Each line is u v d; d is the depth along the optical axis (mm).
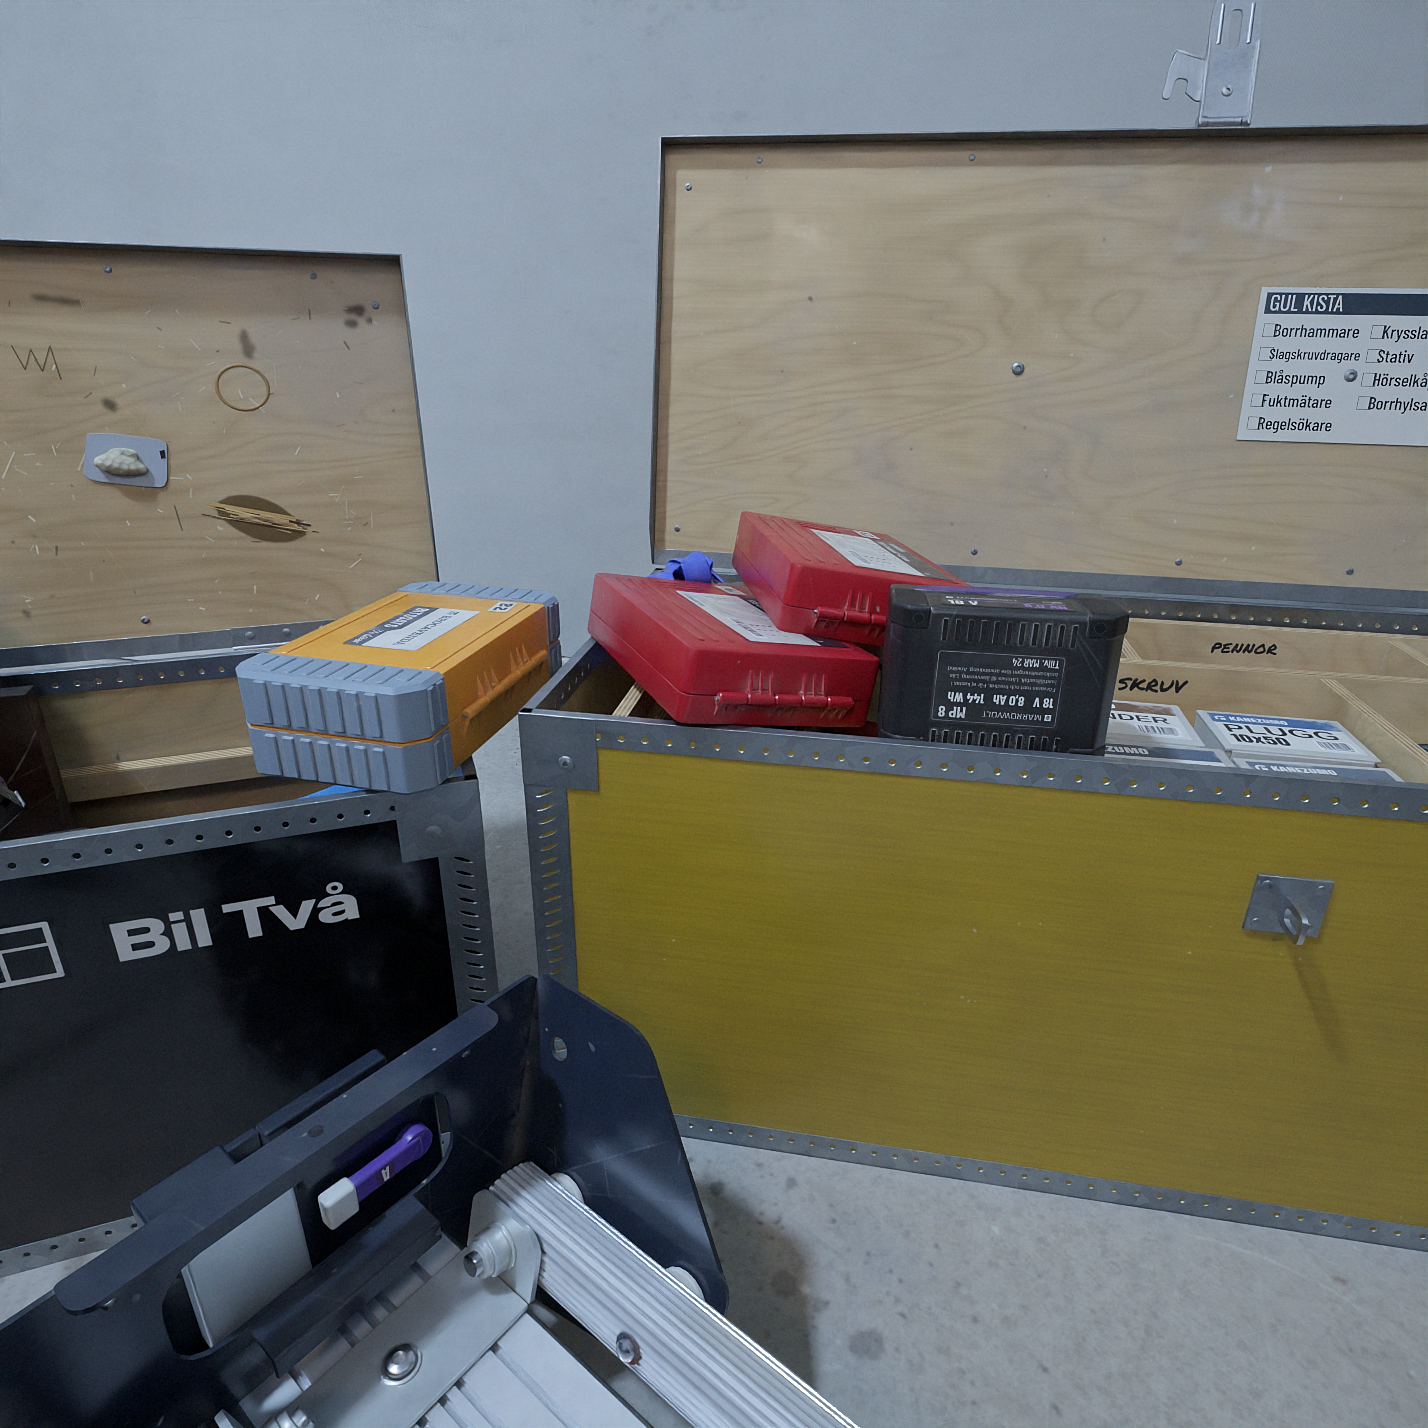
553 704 506
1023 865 457
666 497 744
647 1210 406
